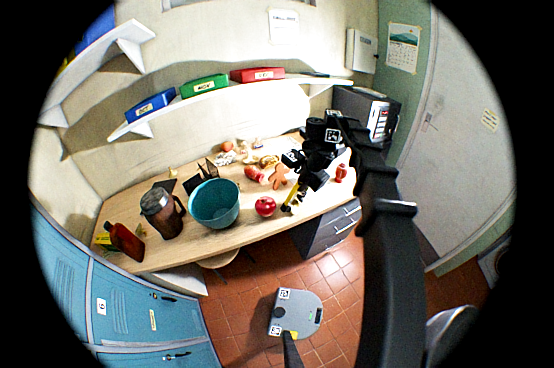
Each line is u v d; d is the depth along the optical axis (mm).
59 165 272
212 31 428
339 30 568
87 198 508
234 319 831
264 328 786
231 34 472
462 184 499
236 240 512
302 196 573
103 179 600
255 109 812
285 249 1223
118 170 638
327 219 717
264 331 770
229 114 773
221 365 545
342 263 1087
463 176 482
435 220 767
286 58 652
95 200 587
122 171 657
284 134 1003
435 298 621
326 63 730
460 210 531
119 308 238
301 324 689
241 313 868
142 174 746
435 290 674
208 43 466
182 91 408
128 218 575
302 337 627
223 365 555
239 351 652
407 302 64
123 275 347
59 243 113
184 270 806
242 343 700
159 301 480
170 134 695
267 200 534
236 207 473
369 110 680
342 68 779
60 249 110
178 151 780
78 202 419
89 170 506
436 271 706
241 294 972
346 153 827
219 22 405
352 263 1073
